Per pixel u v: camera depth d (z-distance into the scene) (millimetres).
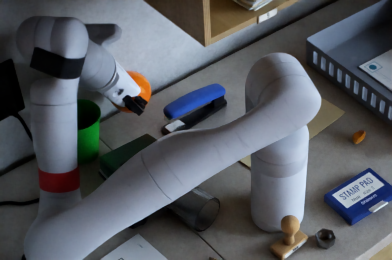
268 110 1156
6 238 1394
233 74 1675
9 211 1434
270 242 1383
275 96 1151
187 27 1220
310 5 1829
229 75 1673
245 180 1478
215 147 1179
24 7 1325
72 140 1216
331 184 1470
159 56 1611
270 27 1784
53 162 1224
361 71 1673
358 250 1370
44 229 1214
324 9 1825
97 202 1206
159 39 1582
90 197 1211
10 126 1464
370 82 1649
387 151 1524
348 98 1623
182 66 1674
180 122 1568
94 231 1215
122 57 1546
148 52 1584
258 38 1780
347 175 1484
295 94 1151
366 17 1736
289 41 1747
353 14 1704
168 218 1420
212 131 1178
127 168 1208
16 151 1511
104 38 1328
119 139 1552
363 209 1406
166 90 1644
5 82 1386
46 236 1214
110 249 1376
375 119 1582
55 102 1177
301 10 1819
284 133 1196
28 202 1440
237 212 1428
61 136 1197
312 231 1398
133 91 1408
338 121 1579
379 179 1452
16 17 1326
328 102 1611
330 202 1425
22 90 1431
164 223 1413
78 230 1212
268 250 1372
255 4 1244
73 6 1392
